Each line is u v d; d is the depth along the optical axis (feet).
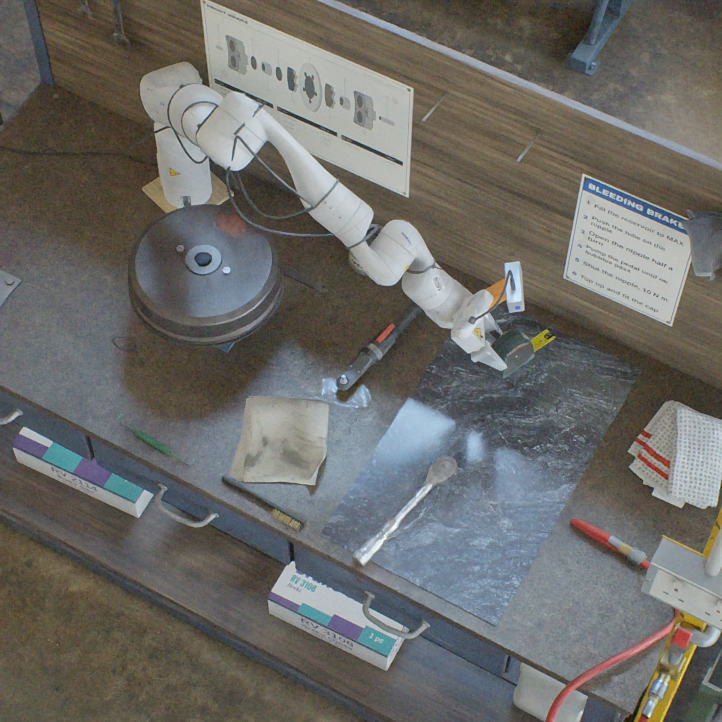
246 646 11.600
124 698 11.867
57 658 12.026
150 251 9.662
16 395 9.846
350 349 9.948
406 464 9.526
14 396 9.876
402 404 9.746
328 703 11.854
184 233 9.733
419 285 8.810
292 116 9.906
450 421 9.679
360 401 9.753
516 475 9.492
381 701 11.315
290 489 9.444
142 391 9.785
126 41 10.051
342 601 11.405
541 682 10.711
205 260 9.599
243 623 11.615
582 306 9.875
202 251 9.649
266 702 11.856
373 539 9.173
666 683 7.948
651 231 9.000
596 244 9.339
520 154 9.074
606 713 9.175
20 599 12.271
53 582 12.345
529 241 9.648
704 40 15.259
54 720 11.778
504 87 8.714
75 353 9.924
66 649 12.064
